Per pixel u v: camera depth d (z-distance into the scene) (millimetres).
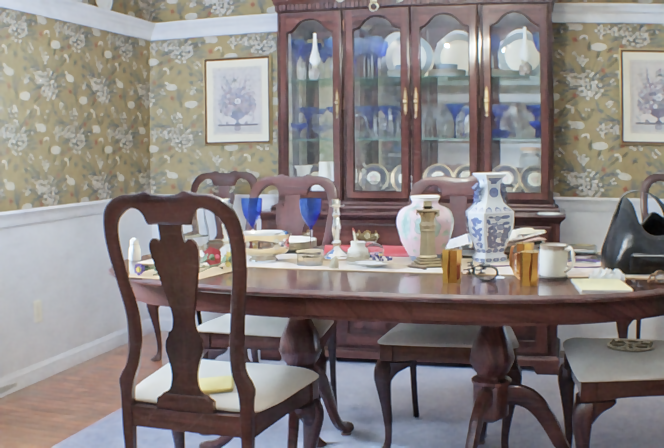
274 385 2346
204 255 2773
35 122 4016
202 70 5085
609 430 3244
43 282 4127
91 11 4356
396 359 3013
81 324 4486
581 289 2225
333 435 3295
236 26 4961
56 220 4235
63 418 3479
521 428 3325
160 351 4559
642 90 4397
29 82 3945
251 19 4896
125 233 4958
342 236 4341
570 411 2912
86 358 4511
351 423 3304
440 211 2828
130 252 2954
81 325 4486
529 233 3031
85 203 4463
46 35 4059
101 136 4651
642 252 2469
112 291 4817
